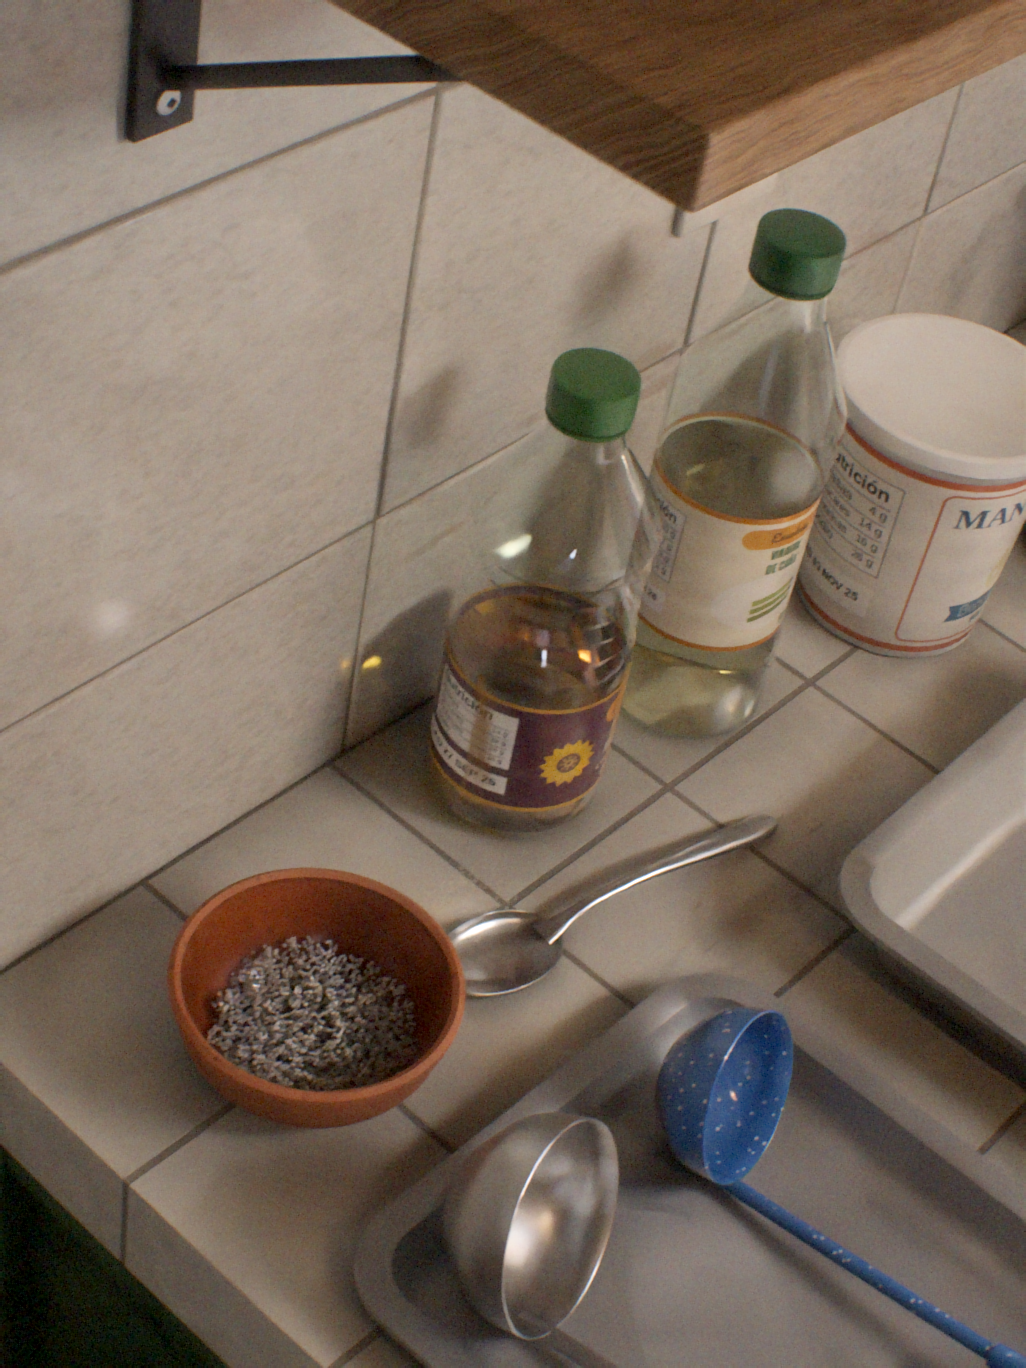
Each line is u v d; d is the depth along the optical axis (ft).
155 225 2.428
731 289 3.523
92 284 2.406
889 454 3.484
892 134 3.637
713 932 3.276
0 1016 2.994
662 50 1.569
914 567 3.604
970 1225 2.948
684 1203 2.929
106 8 2.183
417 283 2.868
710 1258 2.874
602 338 3.306
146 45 2.226
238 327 2.642
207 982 2.998
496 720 3.175
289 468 2.891
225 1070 2.793
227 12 2.316
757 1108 3.016
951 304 4.232
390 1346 2.727
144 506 2.705
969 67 1.729
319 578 3.099
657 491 3.303
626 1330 2.782
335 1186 2.882
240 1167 2.881
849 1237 2.925
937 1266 2.909
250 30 2.359
